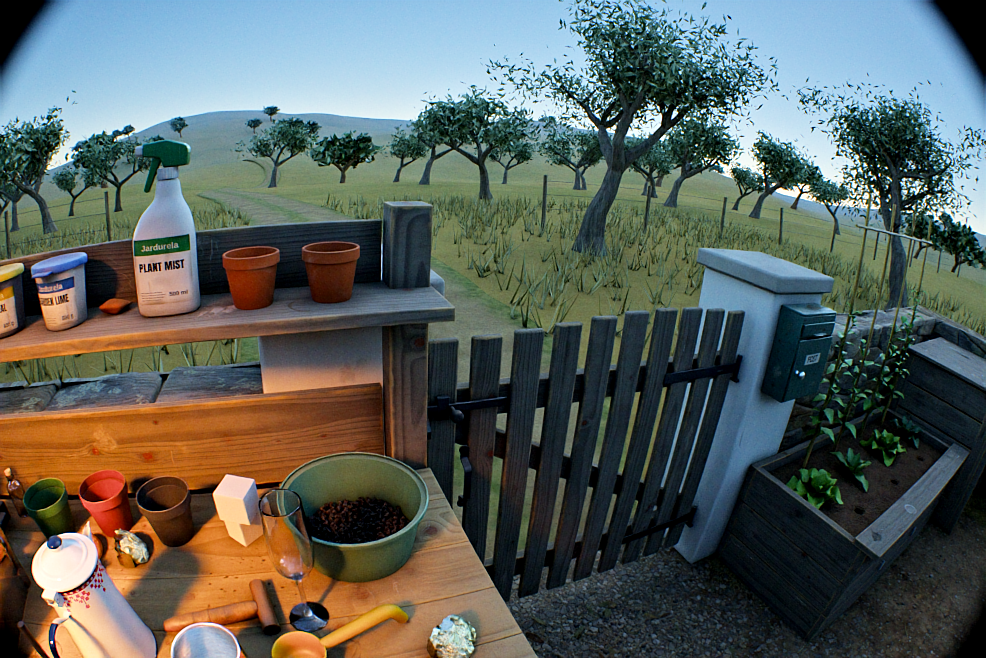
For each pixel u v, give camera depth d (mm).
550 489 1435
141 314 632
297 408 892
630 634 1515
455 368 1167
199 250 723
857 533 1338
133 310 663
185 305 650
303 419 904
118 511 642
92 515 620
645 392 1440
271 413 875
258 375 1105
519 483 1378
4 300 497
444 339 1137
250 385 1049
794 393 1476
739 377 1588
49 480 618
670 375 1451
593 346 1299
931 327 2421
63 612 353
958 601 1302
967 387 1710
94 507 603
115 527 642
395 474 812
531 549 1509
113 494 694
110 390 947
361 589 670
